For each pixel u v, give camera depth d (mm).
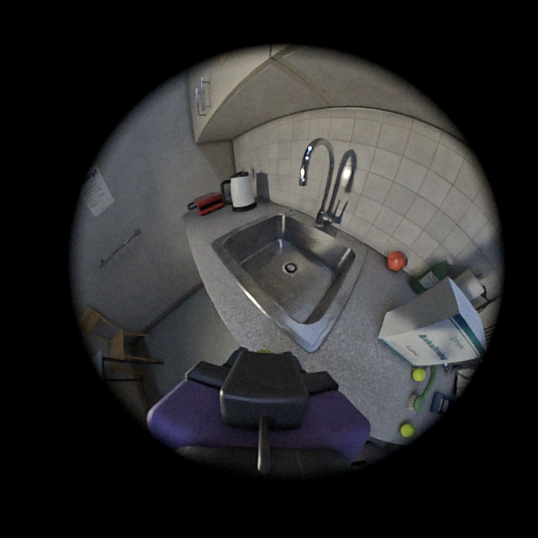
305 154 188
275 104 163
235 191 509
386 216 303
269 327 212
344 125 183
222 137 425
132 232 329
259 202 712
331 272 529
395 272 326
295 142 341
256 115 234
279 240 680
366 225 389
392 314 190
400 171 174
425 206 167
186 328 814
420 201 174
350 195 365
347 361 159
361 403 87
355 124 159
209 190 707
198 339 773
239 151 574
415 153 99
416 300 133
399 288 276
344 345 183
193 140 338
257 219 516
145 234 432
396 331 140
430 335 70
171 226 602
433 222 165
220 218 546
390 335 149
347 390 115
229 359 64
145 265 506
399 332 130
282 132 329
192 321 883
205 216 584
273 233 626
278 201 676
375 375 124
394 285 285
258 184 694
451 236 120
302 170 217
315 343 189
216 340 809
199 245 383
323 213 437
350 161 273
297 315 387
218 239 405
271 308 240
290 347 186
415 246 258
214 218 551
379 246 389
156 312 706
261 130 367
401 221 265
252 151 514
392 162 175
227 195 869
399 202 237
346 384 125
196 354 666
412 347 103
